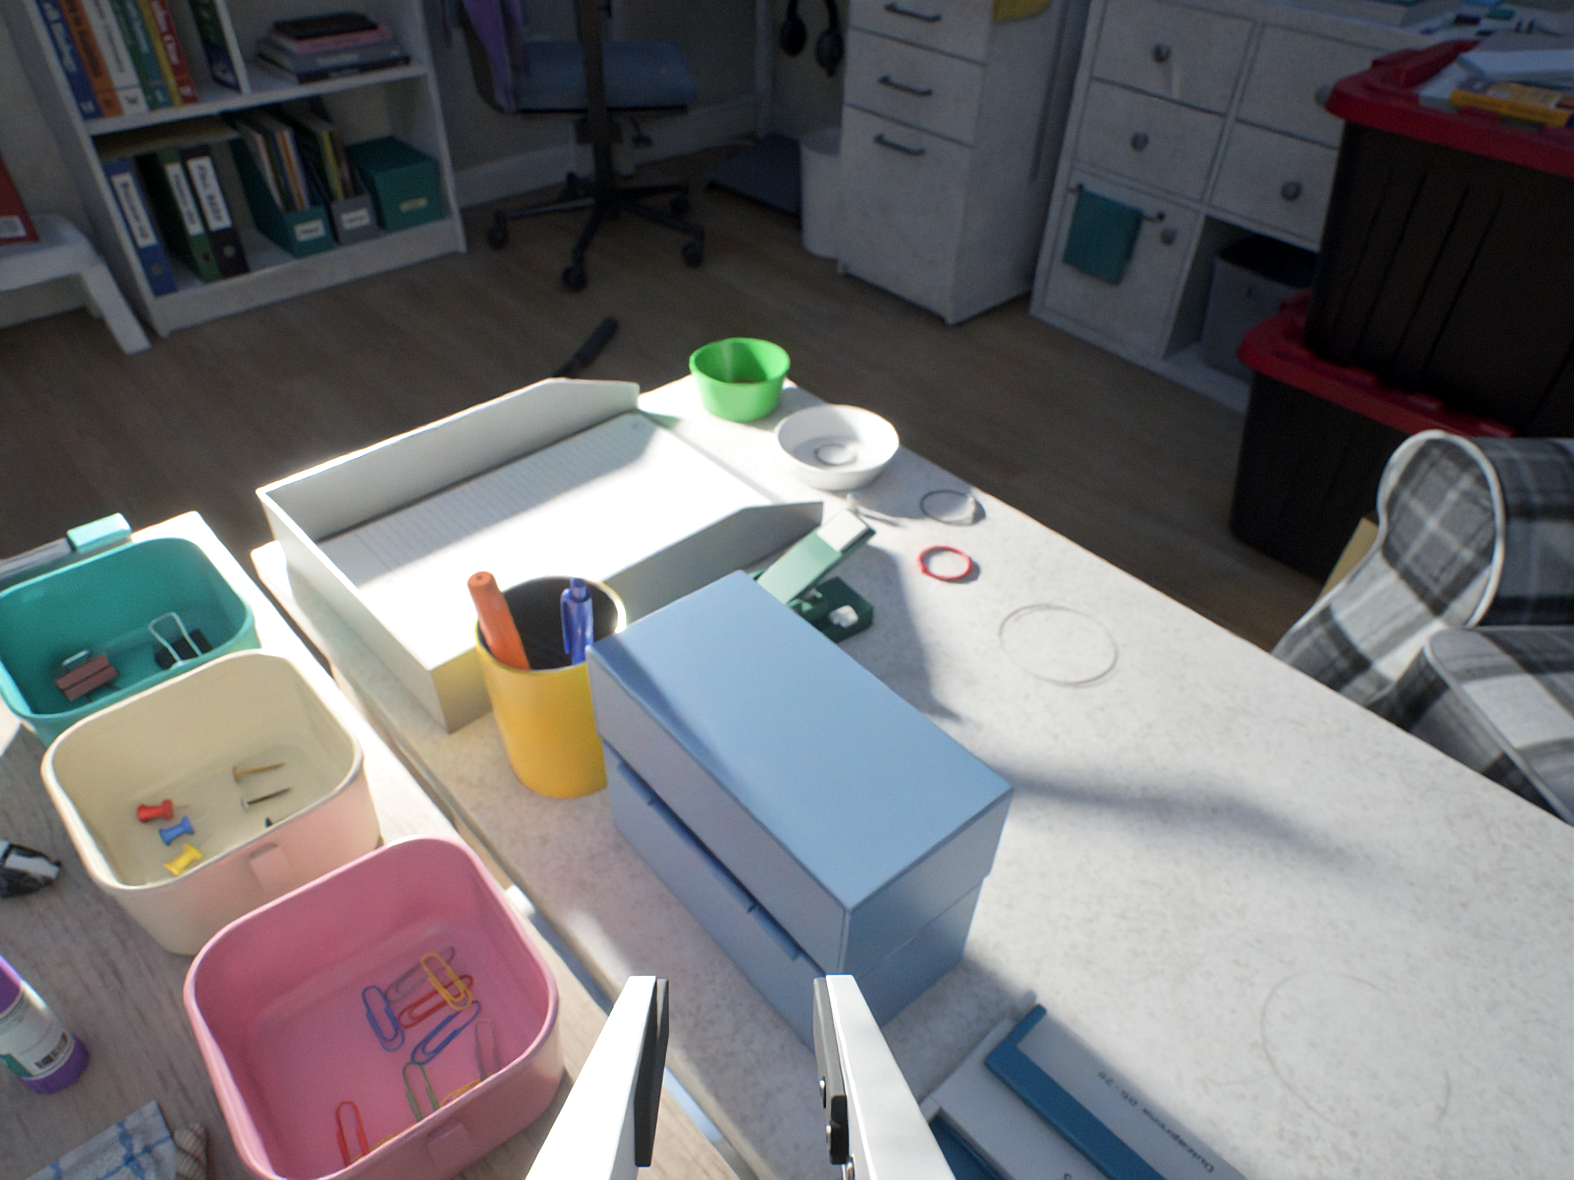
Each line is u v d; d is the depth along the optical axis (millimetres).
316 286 2609
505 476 724
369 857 408
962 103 2209
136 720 471
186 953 432
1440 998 458
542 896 485
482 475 731
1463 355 1502
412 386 2277
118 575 549
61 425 2127
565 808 522
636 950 465
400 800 499
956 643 620
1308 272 2374
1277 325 1713
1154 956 470
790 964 406
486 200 3071
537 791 526
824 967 381
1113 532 1947
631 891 488
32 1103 390
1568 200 1308
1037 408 2274
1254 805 535
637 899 485
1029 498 2022
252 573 1798
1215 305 2275
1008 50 2154
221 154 2540
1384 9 1778
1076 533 1942
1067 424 2228
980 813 374
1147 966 466
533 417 739
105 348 2368
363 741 525
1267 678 604
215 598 573
